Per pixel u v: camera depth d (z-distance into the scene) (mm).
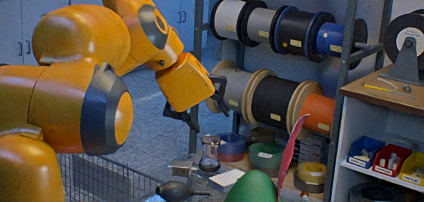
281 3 3718
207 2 6462
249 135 4093
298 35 3229
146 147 4231
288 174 3605
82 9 841
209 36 7420
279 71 3837
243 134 4122
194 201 1938
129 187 2131
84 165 2254
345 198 3219
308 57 3251
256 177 1451
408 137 3401
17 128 742
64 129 745
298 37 3232
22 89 752
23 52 4761
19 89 752
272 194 1438
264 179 1452
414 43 2960
